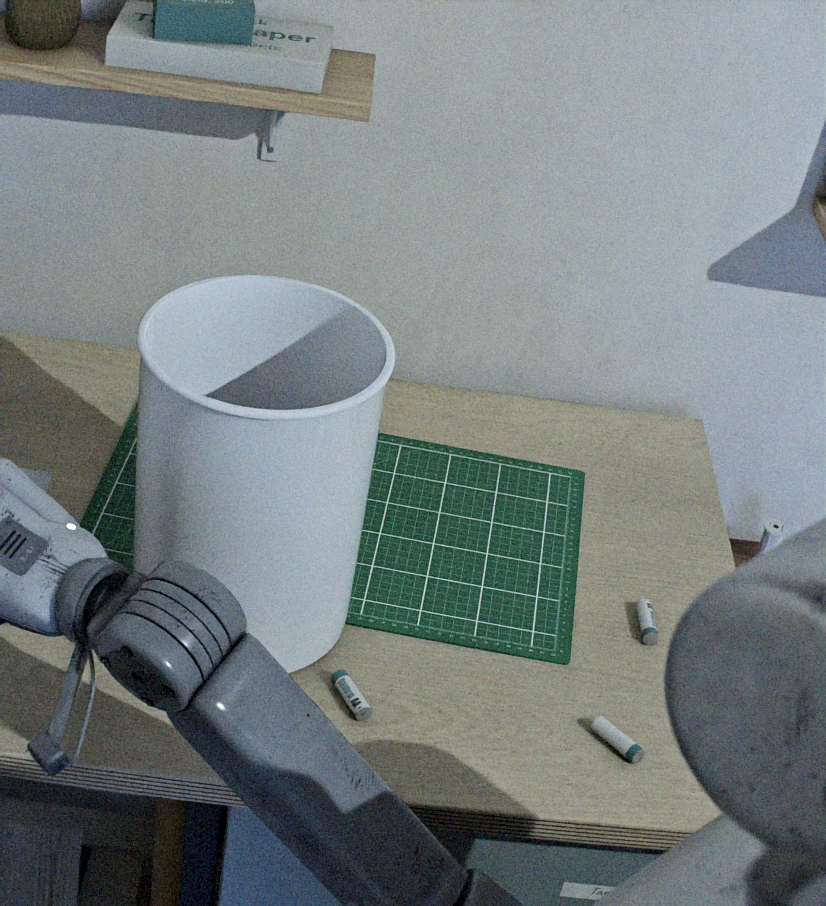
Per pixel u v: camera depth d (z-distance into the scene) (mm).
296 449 1314
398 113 1729
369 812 1251
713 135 1738
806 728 619
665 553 1681
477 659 1514
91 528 1581
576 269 1824
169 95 1579
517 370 1892
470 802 1369
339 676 1450
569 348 1876
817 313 1849
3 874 2041
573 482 1754
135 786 1353
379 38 1685
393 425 1796
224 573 1378
